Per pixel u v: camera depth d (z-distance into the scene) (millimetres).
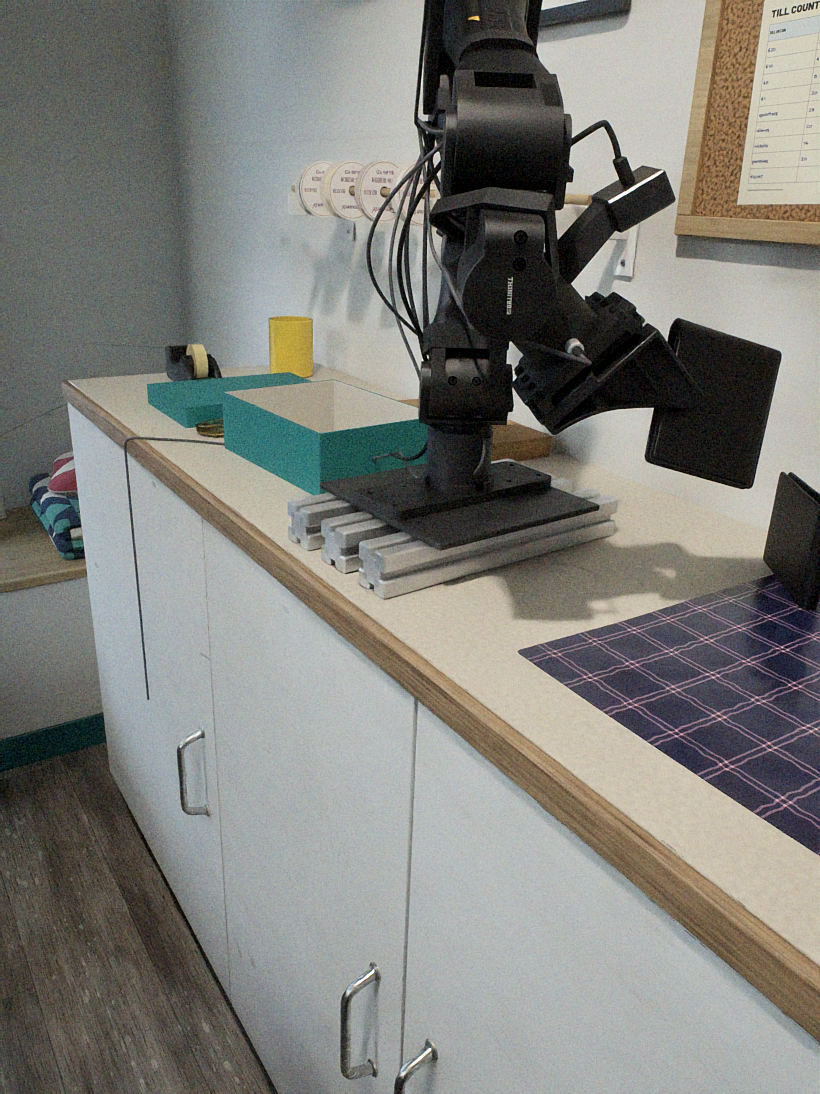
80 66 2002
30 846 1747
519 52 590
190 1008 1416
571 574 803
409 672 651
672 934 469
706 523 942
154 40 2066
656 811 496
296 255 1729
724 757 545
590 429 1128
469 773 614
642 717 584
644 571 815
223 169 1951
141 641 1364
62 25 1957
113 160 2104
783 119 822
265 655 914
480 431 813
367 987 842
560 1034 577
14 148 1986
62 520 1913
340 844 835
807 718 589
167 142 2156
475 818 618
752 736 567
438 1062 739
